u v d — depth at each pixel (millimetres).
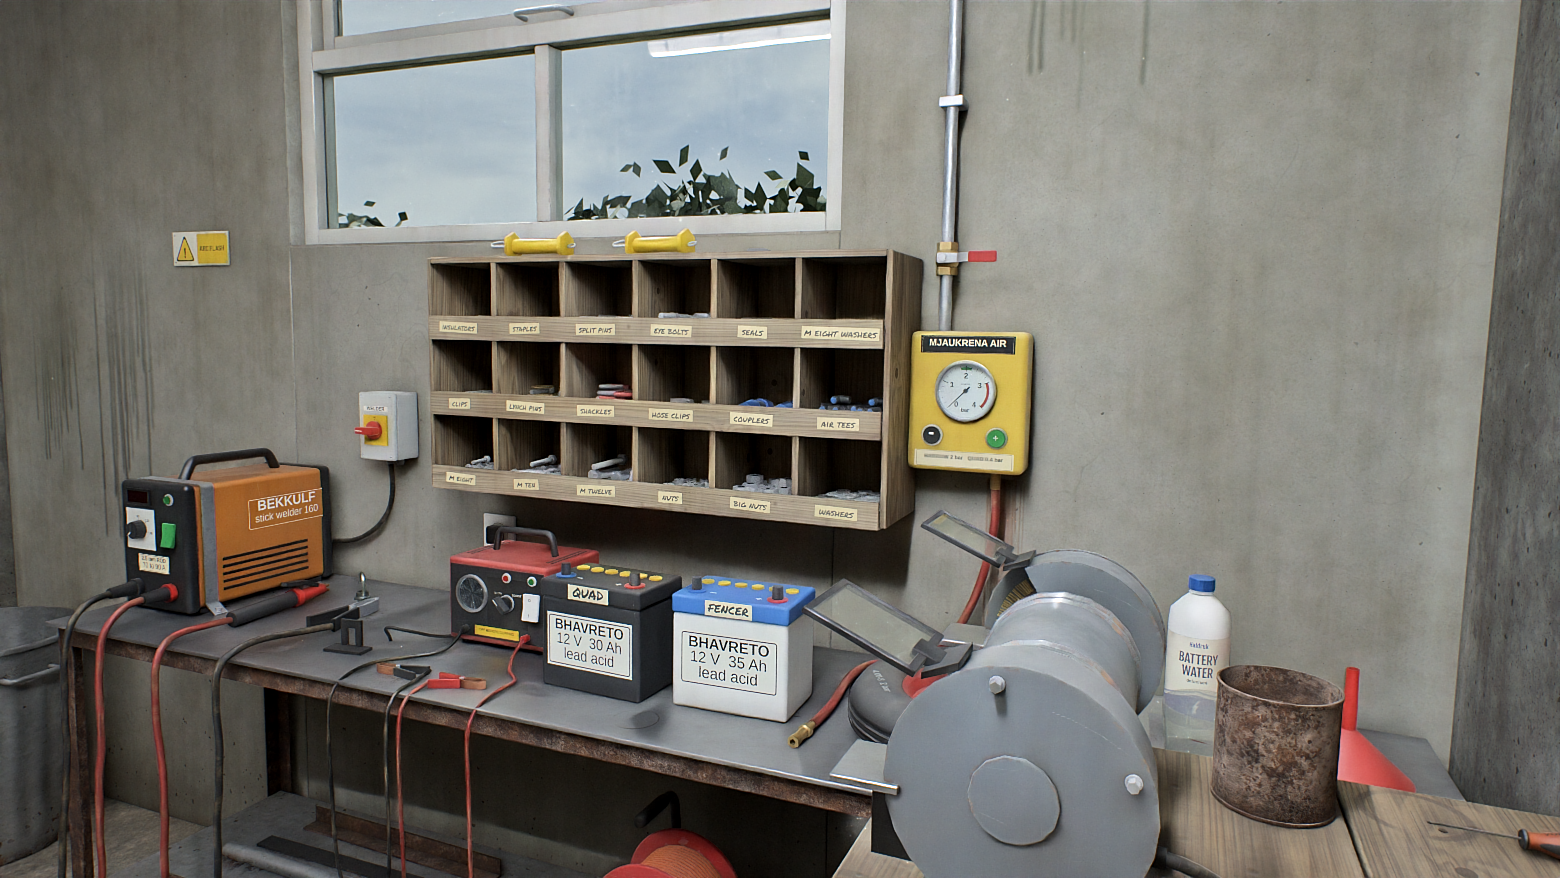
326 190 2309
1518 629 1194
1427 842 881
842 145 1772
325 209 2309
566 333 1751
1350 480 1463
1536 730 1121
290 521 2148
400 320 2161
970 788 631
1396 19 1389
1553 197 1165
